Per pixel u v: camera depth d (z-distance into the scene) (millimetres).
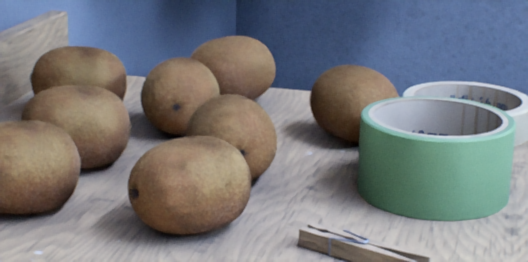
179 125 733
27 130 600
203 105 672
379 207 637
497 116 658
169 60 755
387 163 625
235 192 580
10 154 589
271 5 1533
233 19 1539
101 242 582
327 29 1524
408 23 1495
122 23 1120
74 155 611
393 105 679
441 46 1494
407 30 1498
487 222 622
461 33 1482
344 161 716
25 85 845
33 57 854
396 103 680
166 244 582
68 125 662
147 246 579
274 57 1554
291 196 653
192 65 745
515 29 1464
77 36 1011
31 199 597
